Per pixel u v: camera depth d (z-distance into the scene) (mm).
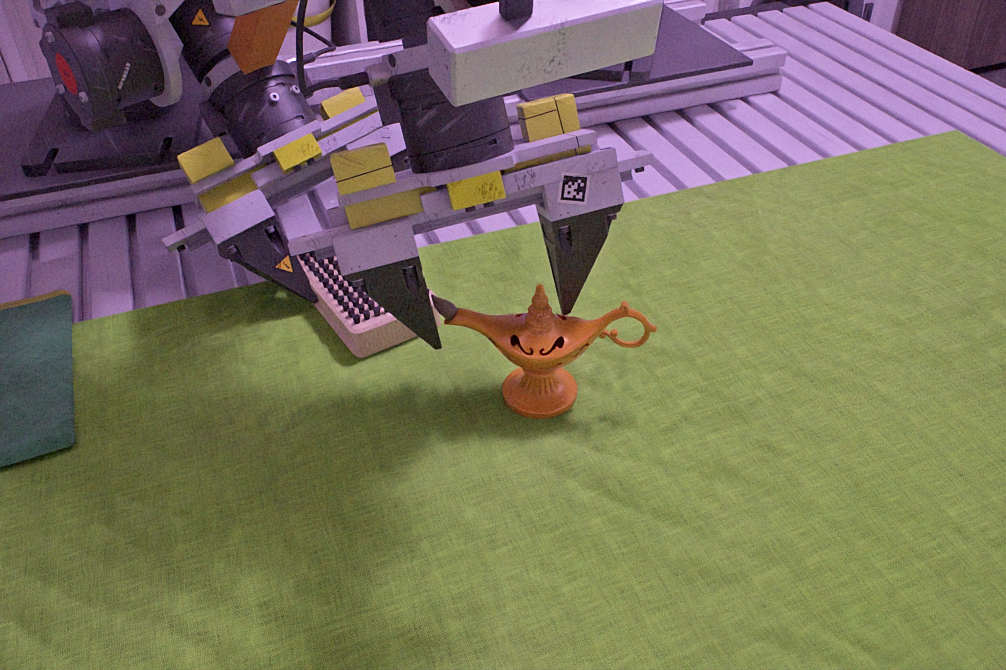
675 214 708
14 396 541
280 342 590
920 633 412
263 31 541
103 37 542
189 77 803
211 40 582
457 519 470
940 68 928
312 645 414
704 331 591
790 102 877
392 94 457
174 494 488
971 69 3147
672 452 505
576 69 349
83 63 532
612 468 496
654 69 823
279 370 568
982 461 495
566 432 519
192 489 490
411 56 441
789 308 609
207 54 584
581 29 336
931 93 880
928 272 639
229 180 589
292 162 583
